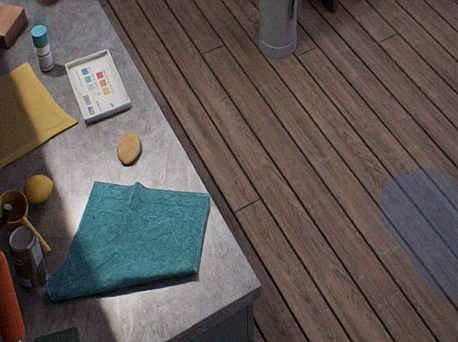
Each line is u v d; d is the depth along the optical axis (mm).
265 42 3578
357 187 3053
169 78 3515
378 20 3776
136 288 1621
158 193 1791
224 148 3211
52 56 2141
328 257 2827
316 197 3022
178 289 1617
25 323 1569
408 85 3453
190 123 3315
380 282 2750
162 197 1782
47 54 2065
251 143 3227
